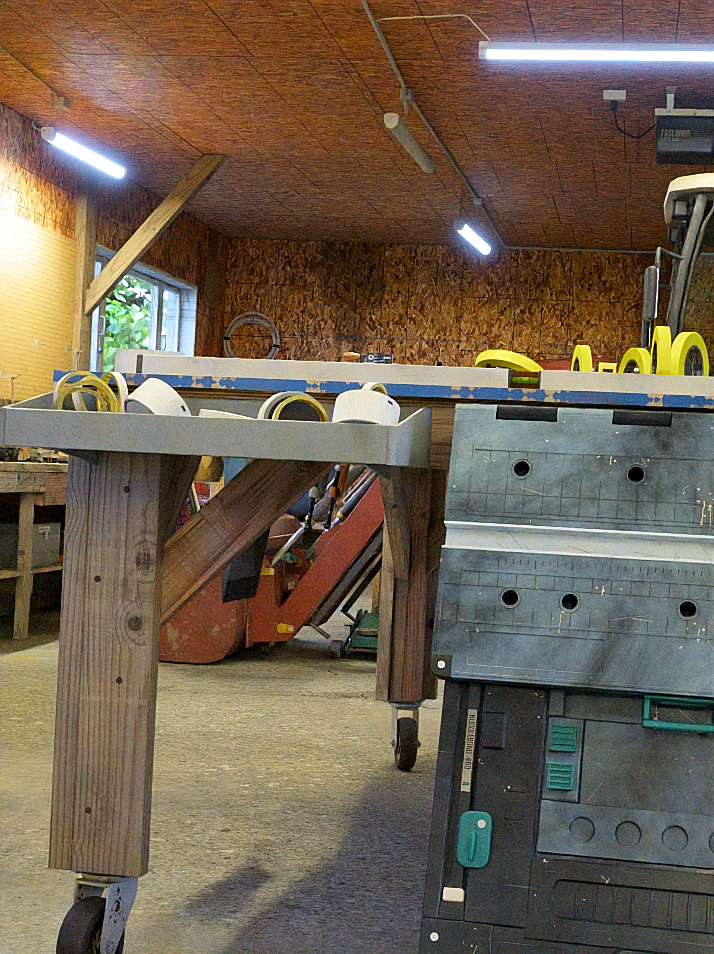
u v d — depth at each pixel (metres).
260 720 5.917
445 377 2.708
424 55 7.622
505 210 11.978
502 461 2.505
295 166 10.629
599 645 2.410
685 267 7.225
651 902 2.347
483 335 13.877
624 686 2.387
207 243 13.540
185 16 7.157
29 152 9.573
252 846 3.973
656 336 2.925
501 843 2.406
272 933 3.248
